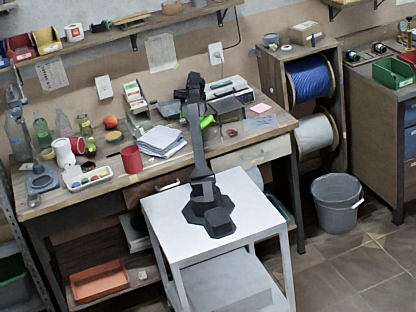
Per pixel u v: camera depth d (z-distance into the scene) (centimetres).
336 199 326.3
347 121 326.5
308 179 360.1
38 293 291.9
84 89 283.7
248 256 261.6
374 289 273.4
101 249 303.4
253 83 316.8
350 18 321.5
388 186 305.0
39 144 287.1
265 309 245.3
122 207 253.0
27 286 285.2
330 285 281.1
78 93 283.4
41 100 278.0
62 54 252.3
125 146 269.1
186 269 260.7
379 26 327.5
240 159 260.9
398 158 289.4
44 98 278.1
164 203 241.5
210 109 279.7
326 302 271.9
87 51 276.1
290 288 235.0
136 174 245.8
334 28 320.5
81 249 305.7
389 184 303.3
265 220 220.7
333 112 318.0
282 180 332.3
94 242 309.3
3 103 271.6
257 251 312.5
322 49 287.8
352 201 300.8
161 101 298.5
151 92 297.4
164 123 283.0
